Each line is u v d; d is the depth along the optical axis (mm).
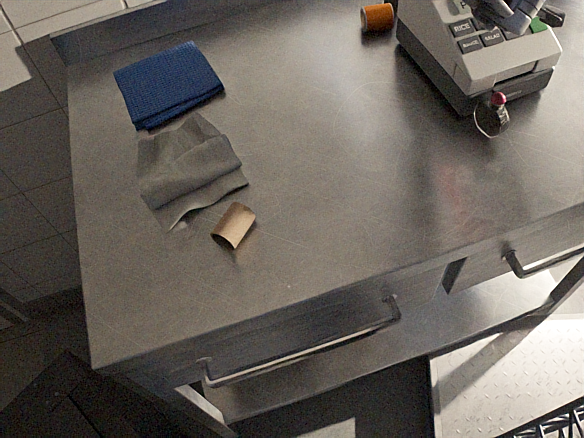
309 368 1216
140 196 701
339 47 828
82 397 900
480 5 426
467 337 1229
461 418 1168
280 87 789
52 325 1583
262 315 596
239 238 628
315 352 653
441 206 651
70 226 1273
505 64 662
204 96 780
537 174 665
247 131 746
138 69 825
